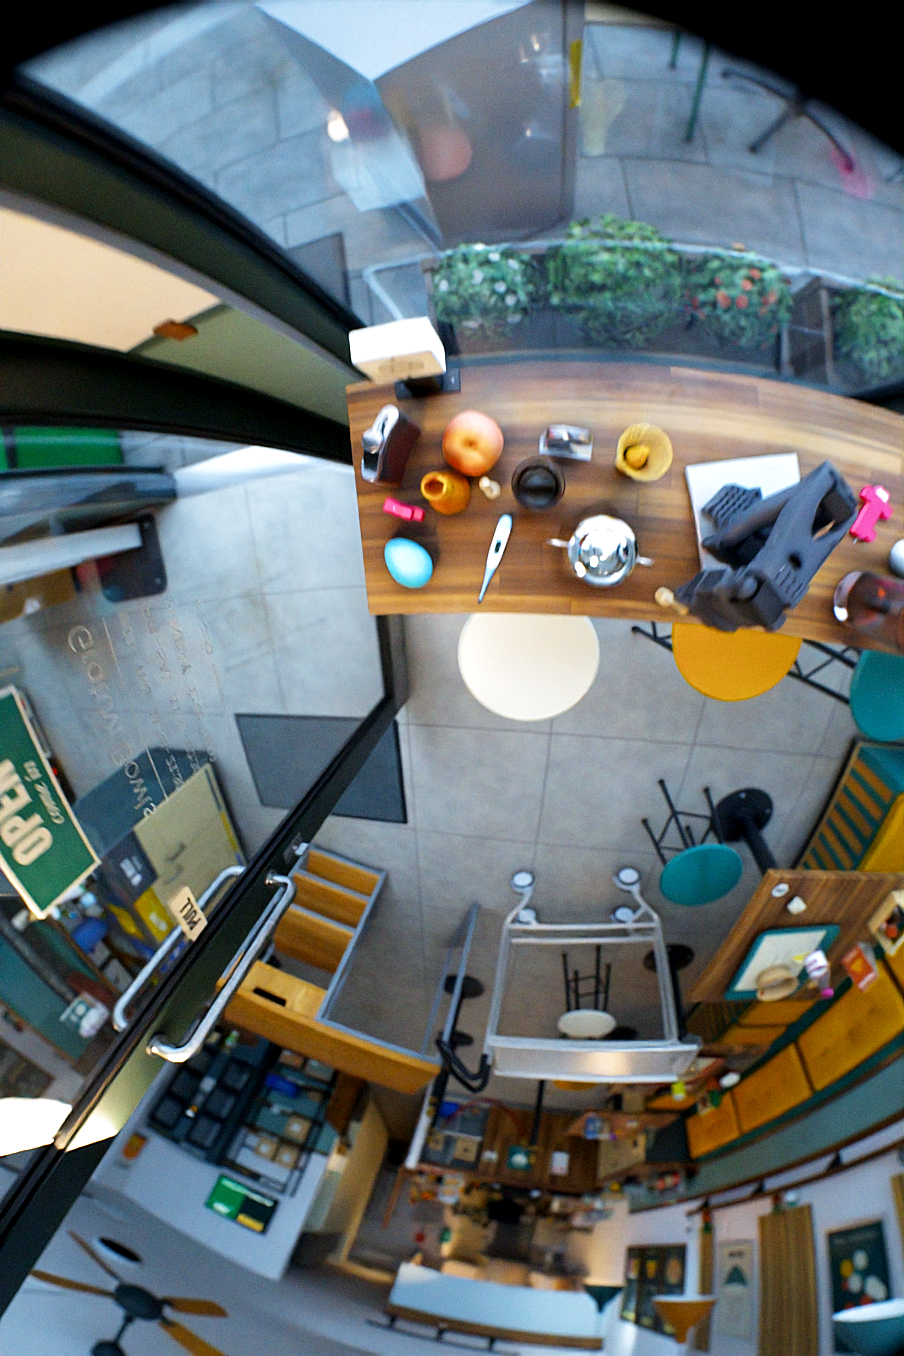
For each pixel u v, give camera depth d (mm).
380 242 874
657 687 1439
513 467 492
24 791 356
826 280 363
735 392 341
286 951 2299
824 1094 1153
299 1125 3672
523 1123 3717
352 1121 4589
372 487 559
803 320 497
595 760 1668
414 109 277
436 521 561
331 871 2422
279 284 295
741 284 417
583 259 488
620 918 1957
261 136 624
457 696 1715
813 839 1402
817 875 840
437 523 562
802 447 341
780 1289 671
